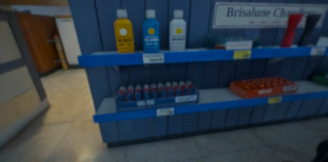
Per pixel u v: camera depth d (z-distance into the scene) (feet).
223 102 1.799
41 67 6.017
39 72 6.092
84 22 1.615
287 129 3.059
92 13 1.594
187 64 2.048
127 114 1.613
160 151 2.544
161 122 2.395
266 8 1.924
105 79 1.924
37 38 5.892
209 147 2.622
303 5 2.003
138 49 1.838
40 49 6.024
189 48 1.957
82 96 4.548
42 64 6.087
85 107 3.933
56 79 6.012
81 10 1.564
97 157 2.436
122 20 1.423
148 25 1.472
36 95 3.541
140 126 2.342
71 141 2.777
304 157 2.412
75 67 7.406
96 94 1.987
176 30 1.542
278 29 2.089
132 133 2.374
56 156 2.459
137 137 2.424
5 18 2.846
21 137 2.885
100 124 2.194
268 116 2.813
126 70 1.924
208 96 2.047
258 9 1.910
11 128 2.853
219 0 1.782
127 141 2.625
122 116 1.611
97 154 2.492
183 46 1.641
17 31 3.101
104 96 2.020
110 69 1.879
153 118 2.331
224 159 2.385
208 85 2.266
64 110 3.798
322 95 2.088
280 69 2.393
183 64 2.040
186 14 1.775
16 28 3.081
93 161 2.364
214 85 2.287
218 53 1.513
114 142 2.580
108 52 1.712
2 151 2.564
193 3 1.737
